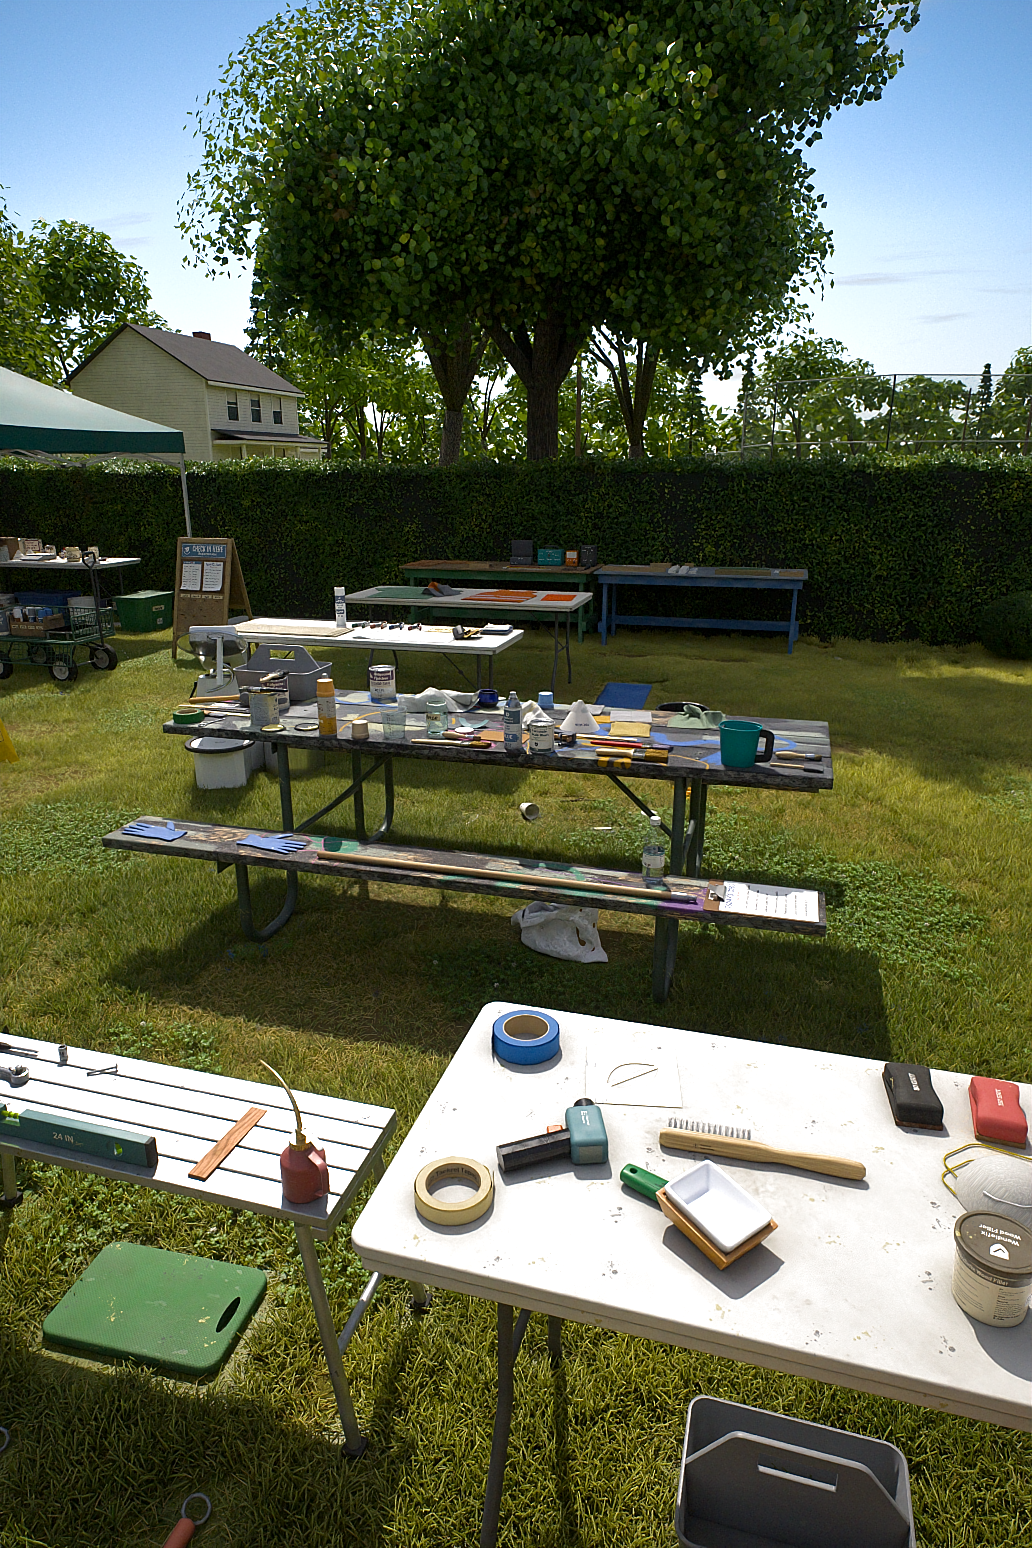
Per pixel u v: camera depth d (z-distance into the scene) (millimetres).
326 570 10628
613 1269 1175
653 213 8210
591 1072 1555
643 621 9588
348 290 9426
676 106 7963
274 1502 1609
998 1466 1643
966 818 4745
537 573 9187
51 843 4357
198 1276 2044
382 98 7949
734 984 3182
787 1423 1643
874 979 3224
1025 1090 1509
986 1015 3052
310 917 3605
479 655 5467
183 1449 1665
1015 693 7252
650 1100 1486
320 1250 2105
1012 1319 1089
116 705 7004
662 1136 1380
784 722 3605
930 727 6257
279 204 8015
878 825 4589
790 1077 1543
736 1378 1838
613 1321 1135
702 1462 1554
